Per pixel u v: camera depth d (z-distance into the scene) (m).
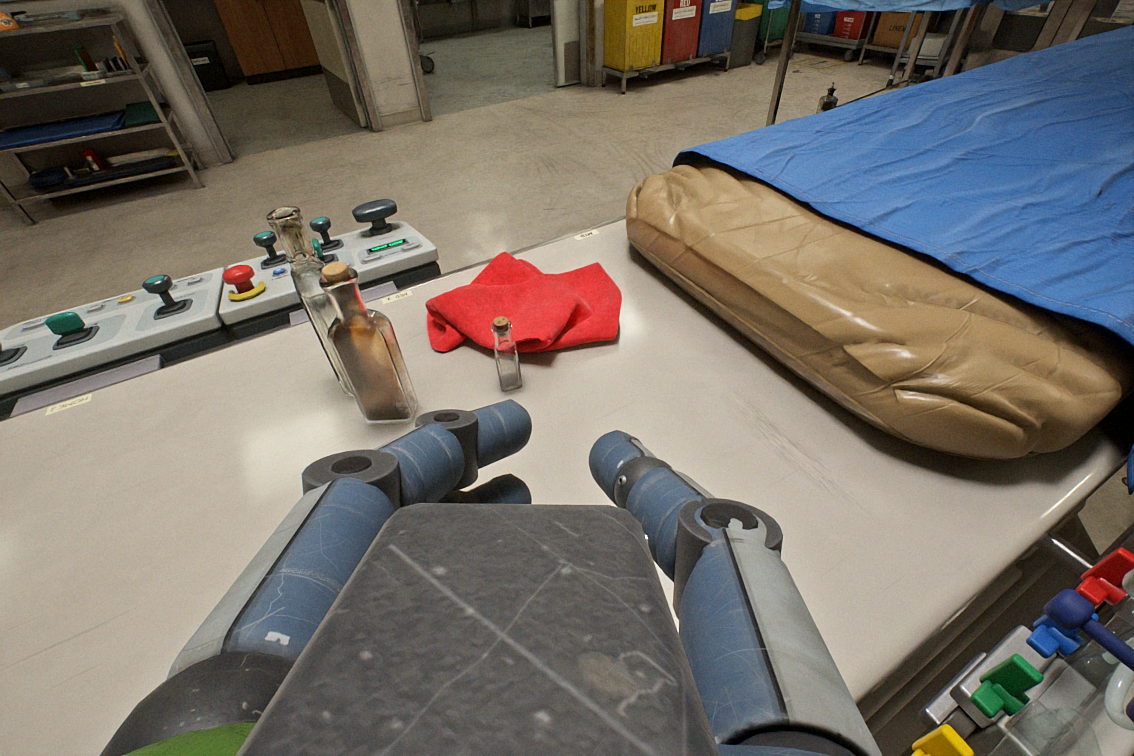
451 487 0.115
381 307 0.513
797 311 0.365
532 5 6.870
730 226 0.442
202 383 0.439
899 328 0.325
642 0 3.750
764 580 0.076
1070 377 0.300
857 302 0.350
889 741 0.433
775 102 2.181
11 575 0.311
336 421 0.395
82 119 2.885
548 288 0.484
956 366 0.309
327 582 0.062
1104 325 0.302
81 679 0.264
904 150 0.538
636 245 0.528
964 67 3.723
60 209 2.899
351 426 0.390
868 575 0.281
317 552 0.065
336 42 3.439
